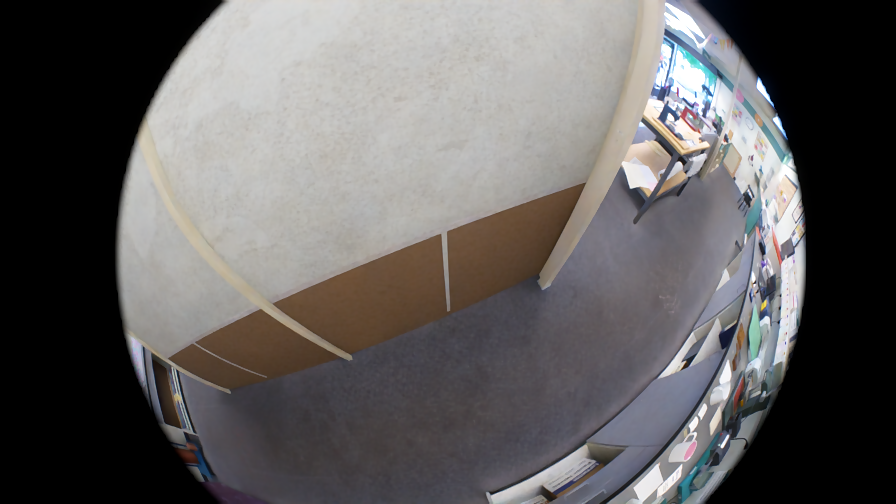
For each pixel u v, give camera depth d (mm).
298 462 994
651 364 1380
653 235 1922
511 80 492
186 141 185
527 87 523
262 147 354
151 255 208
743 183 2600
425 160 596
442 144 578
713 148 1998
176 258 325
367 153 506
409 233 791
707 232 2002
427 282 1105
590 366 1418
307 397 1269
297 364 1234
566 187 976
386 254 822
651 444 549
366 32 285
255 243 513
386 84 396
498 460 1146
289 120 350
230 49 124
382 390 1347
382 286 970
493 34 375
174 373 814
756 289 655
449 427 1255
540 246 1345
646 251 1837
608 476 549
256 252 535
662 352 1413
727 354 523
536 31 385
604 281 1704
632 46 439
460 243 972
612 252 1823
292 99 320
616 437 871
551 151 759
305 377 1334
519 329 1547
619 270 1748
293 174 446
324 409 1246
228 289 553
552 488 850
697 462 267
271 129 339
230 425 957
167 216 234
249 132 309
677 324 1510
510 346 1497
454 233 903
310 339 986
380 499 952
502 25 358
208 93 161
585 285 1690
